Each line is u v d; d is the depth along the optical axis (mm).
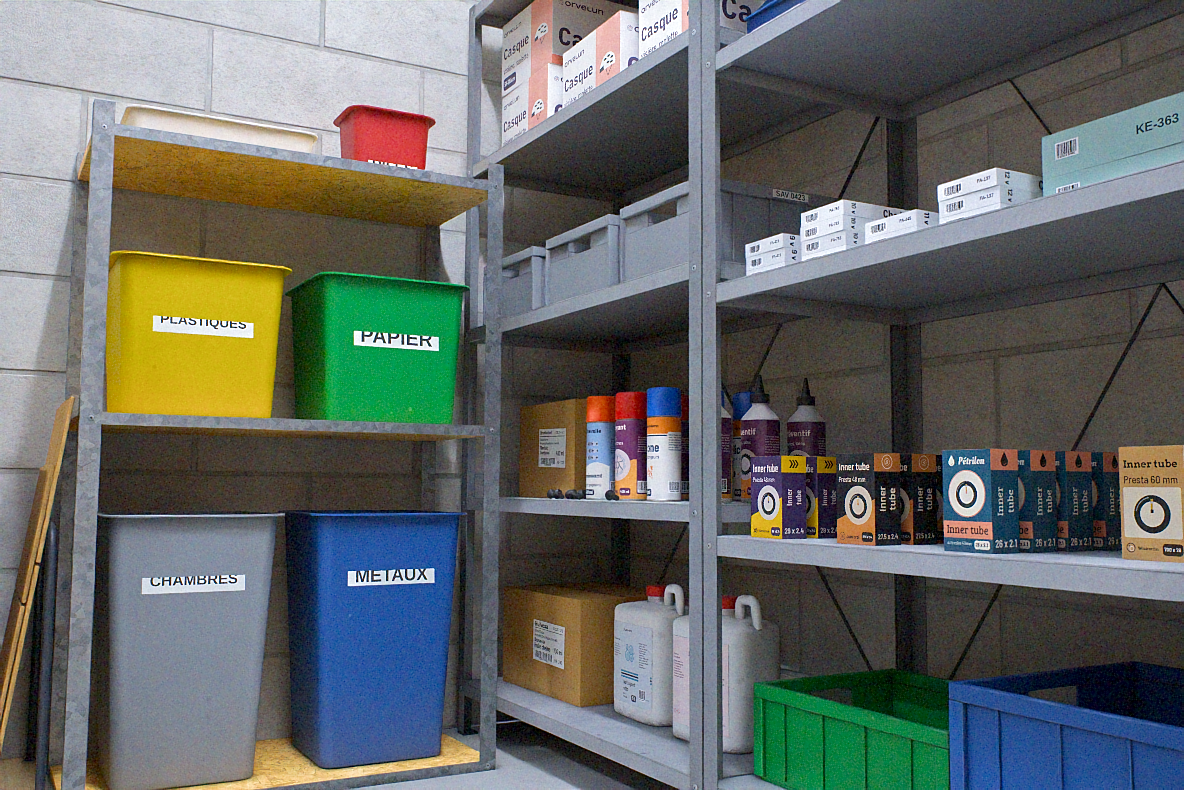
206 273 2076
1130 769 1141
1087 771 1189
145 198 2366
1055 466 1381
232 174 2222
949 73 1856
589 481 2194
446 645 2273
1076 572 1154
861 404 2087
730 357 2458
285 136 2178
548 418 2479
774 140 2357
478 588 2678
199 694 2030
